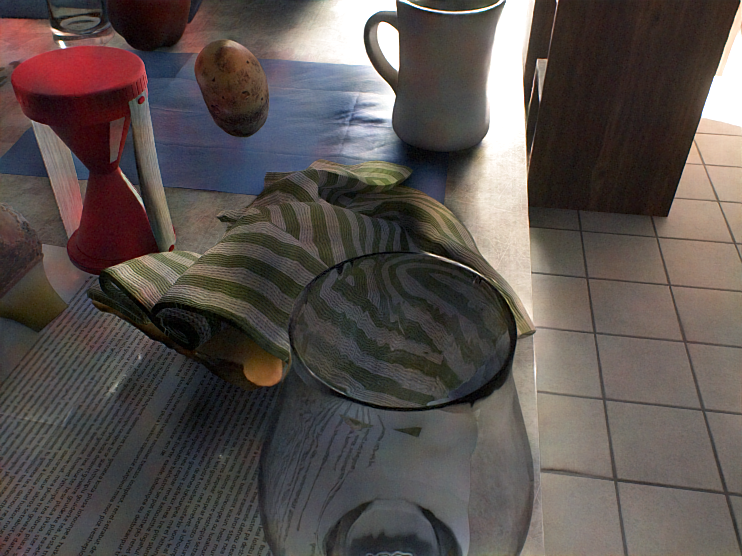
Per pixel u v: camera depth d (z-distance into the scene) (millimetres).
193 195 577
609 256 1972
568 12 1778
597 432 1525
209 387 425
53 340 453
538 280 1894
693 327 1767
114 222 491
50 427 402
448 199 576
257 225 413
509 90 721
